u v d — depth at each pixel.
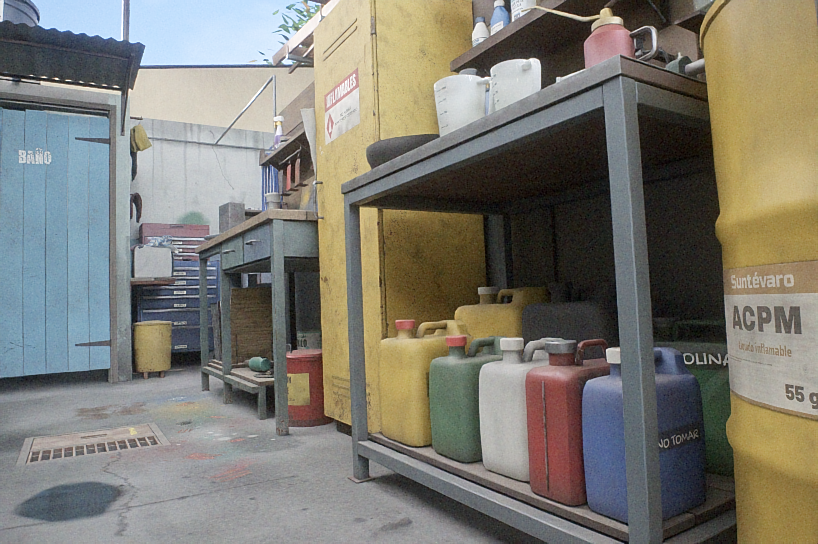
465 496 1.132
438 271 1.923
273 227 2.178
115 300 3.892
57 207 3.742
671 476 0.878
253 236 2.402
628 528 0.856
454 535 1.167
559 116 0.913
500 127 1.049
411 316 1.853
